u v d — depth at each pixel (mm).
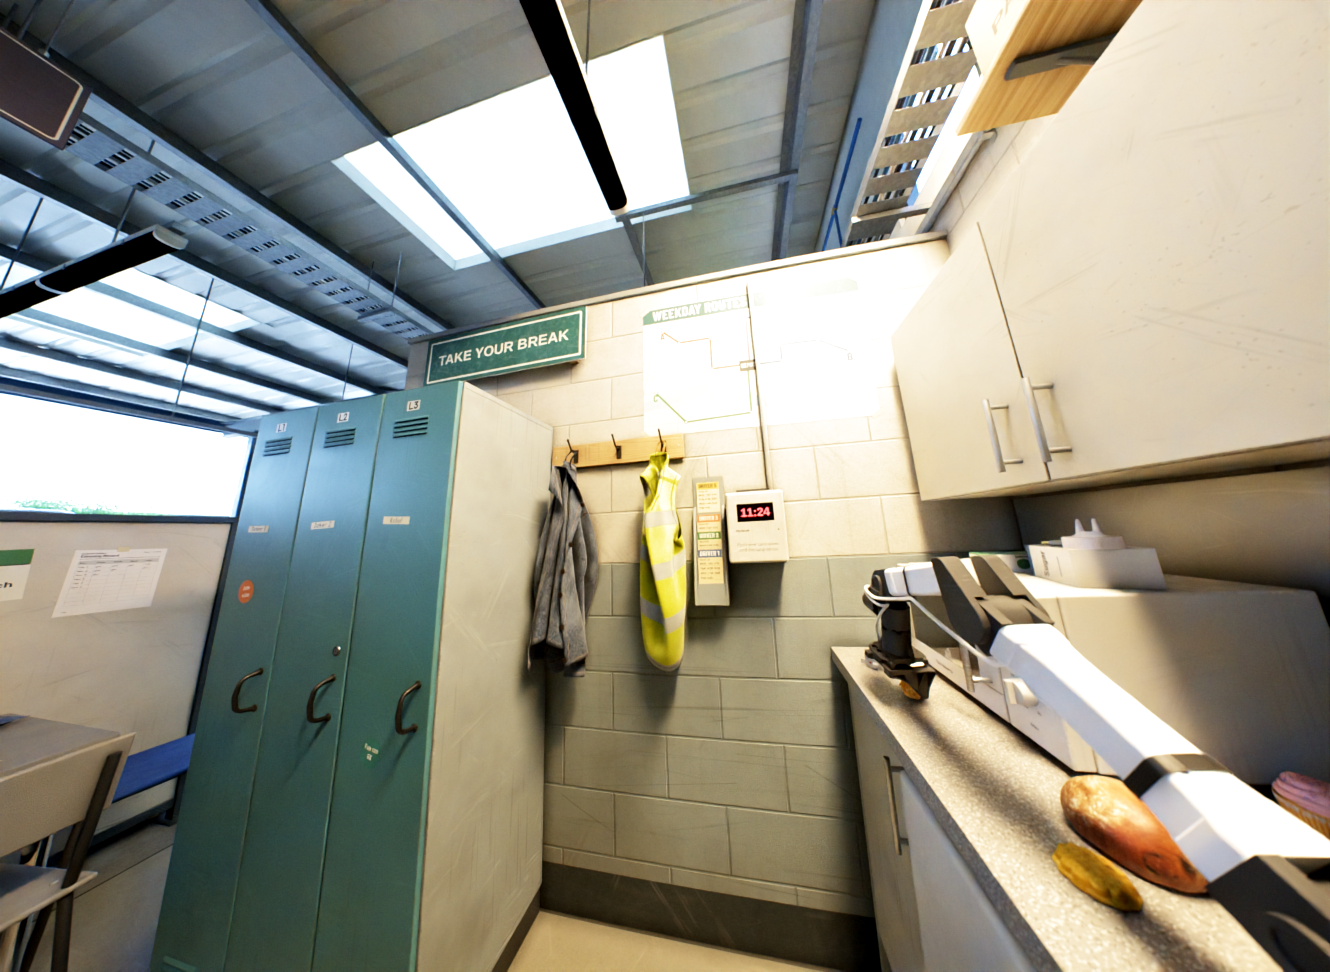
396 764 706
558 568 1033
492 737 875
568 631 977
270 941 693
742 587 1049
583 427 1280
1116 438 428
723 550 1037
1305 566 433
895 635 636
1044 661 329
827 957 830
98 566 1250
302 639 826
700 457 1158
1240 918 198
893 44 1431
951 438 777
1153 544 603
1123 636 434
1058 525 792
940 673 747
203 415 5667
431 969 657
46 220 2318
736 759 962
